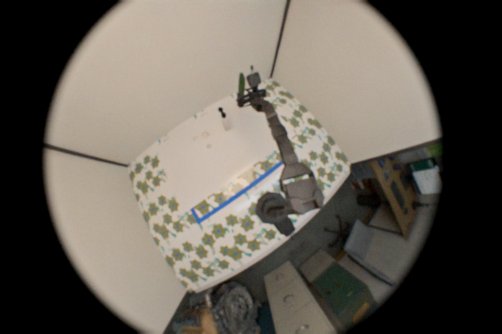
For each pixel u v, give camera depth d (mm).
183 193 631
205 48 416
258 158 689
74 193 248
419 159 614
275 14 384
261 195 632
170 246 539
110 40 169
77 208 237
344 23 246
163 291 348
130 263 321
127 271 284
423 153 585
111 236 322
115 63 233
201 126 752
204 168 673
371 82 317
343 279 645
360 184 1289
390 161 831
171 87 491
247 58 600
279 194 624
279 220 519
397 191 714
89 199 307
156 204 608
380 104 332
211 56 472
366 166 904
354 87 402
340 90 480
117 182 523
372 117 399
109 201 410
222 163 681
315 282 812
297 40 477
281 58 666
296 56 564
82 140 309
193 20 278
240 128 745
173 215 594
